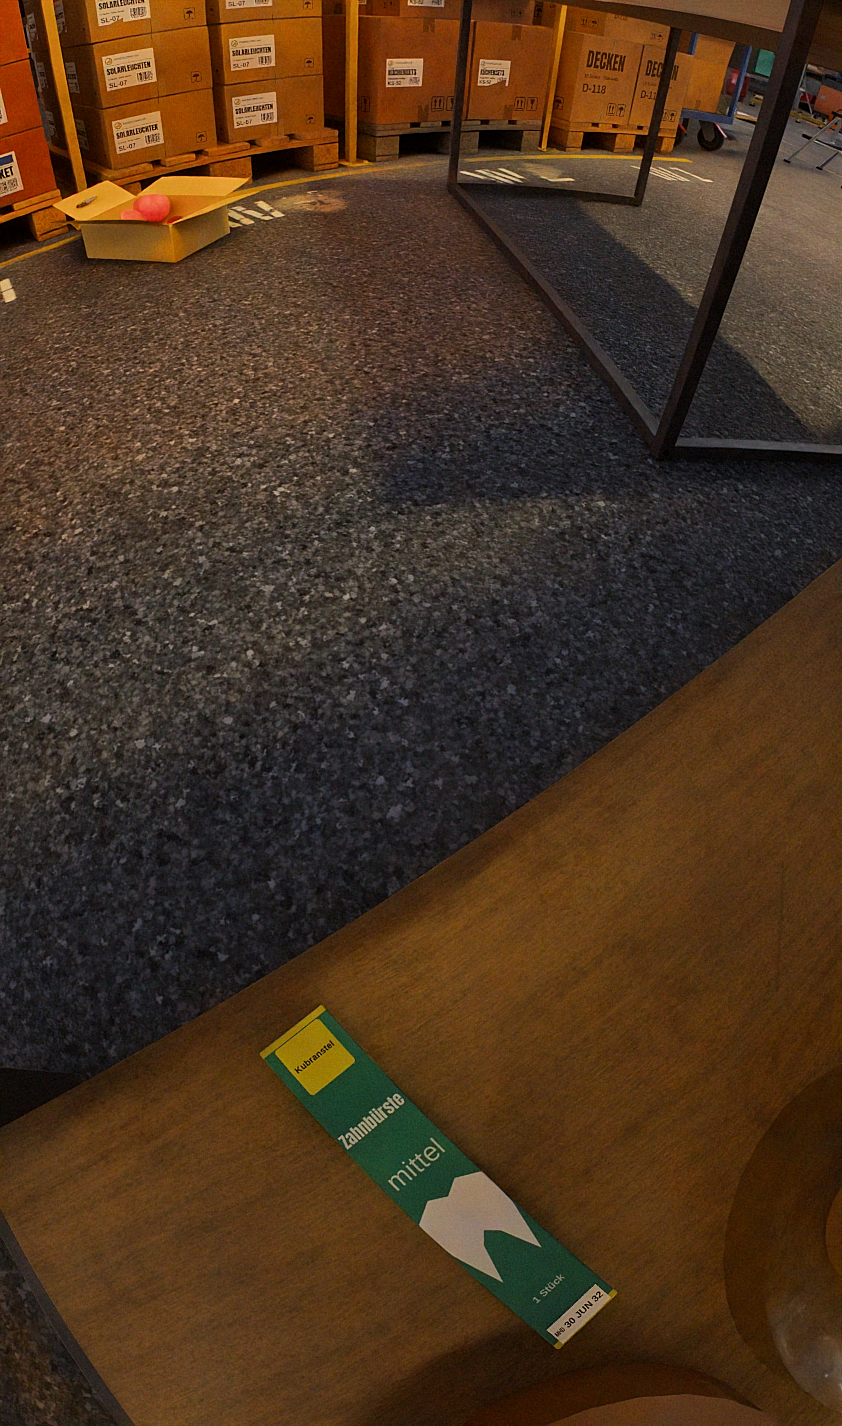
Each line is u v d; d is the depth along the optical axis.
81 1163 0.288
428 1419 0.222
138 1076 0.320
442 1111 0.323
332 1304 0.259
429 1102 0.325
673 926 0.385
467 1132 0.317
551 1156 0.310
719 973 0.368
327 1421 0.219
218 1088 0.321
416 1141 0.298
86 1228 0.267
